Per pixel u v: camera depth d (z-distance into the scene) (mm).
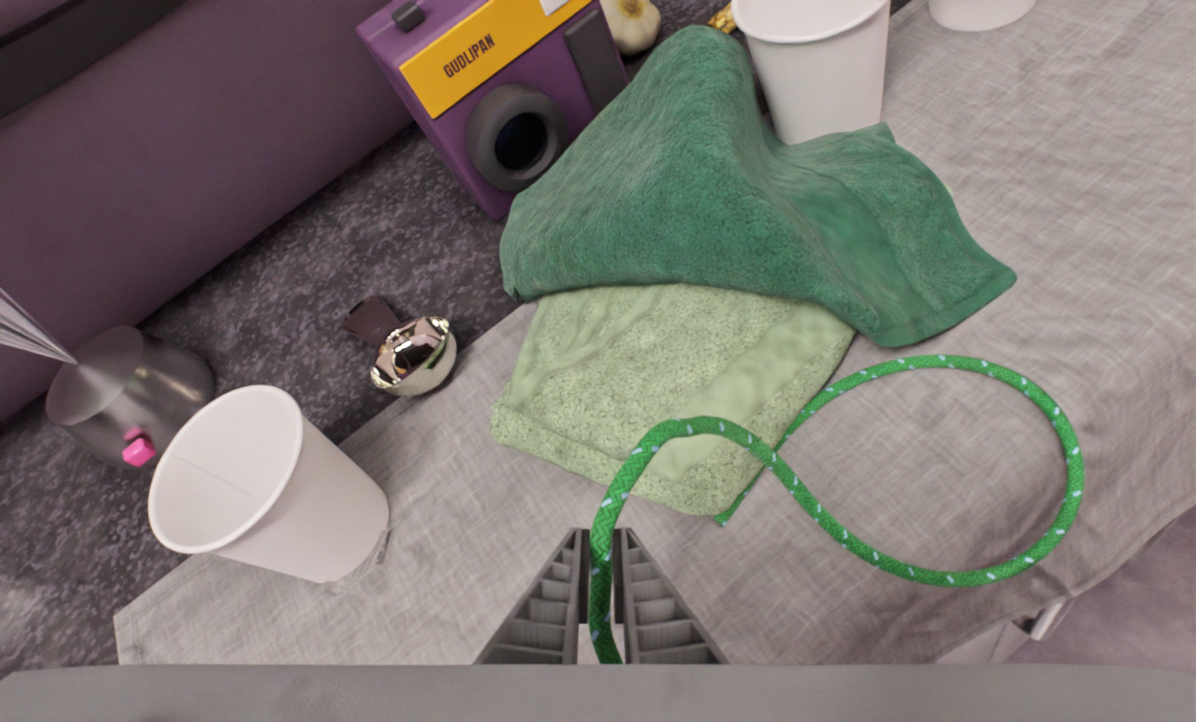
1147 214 319
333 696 79
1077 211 331
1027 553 269
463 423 385
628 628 136
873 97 373
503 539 341
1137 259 309
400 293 459
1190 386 310
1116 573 1024
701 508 303
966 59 401
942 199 335
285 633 354
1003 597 347
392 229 495
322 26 487
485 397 390
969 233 336
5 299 484
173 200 502
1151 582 1007
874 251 319
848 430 313
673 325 331
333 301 476
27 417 521
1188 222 310
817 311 323
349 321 456
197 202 511
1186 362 296
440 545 351
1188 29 363
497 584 330
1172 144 333
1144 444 321
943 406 304
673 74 339
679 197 310
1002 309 318
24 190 454
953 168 366
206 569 392
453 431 385
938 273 328
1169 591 996
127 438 429
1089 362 291
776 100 378
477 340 414
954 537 281
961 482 284
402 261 474
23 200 457
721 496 287
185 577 394
